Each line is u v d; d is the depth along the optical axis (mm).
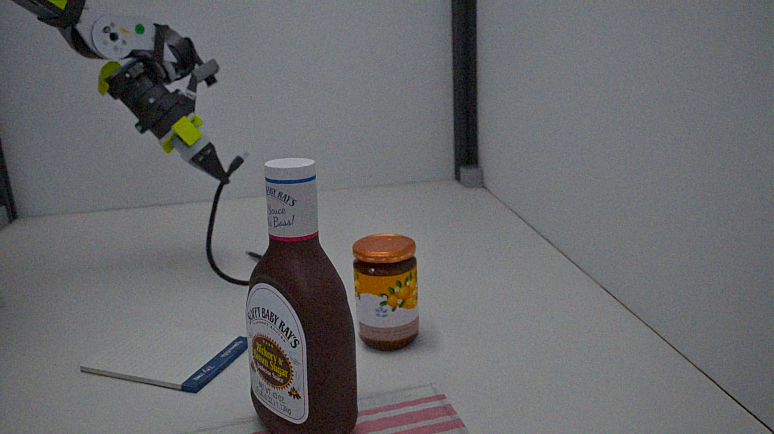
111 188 1293
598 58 802
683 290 671
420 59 1314
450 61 1325
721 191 597
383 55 1300
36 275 988
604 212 825
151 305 865
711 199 612
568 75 890
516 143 1117
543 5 950
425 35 1302
